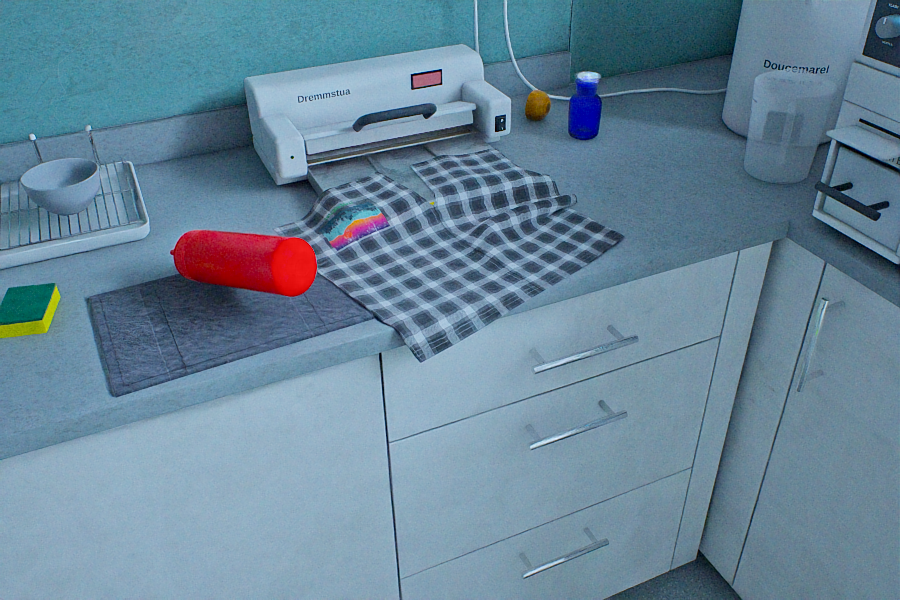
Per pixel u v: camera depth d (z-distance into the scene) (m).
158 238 1.171
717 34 1.764
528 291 1.039
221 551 1.081
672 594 1.703
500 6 1.517
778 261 1.258
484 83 1.395
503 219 1.151
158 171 1.357
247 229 1.189
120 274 1.093
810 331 1.232
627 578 1.576
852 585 1.284
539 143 1.427
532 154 1.390
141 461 0.951
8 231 1.131
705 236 1.151
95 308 1.020
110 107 1.323
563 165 1.352
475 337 1.072
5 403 0.880
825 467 1.274
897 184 1.026
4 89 1.245
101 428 0.881
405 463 1.142
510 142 1.433
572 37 1.616
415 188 1.215
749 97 1.392
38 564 0.966
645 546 1.541
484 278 1.066
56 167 1.192
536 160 1.369
